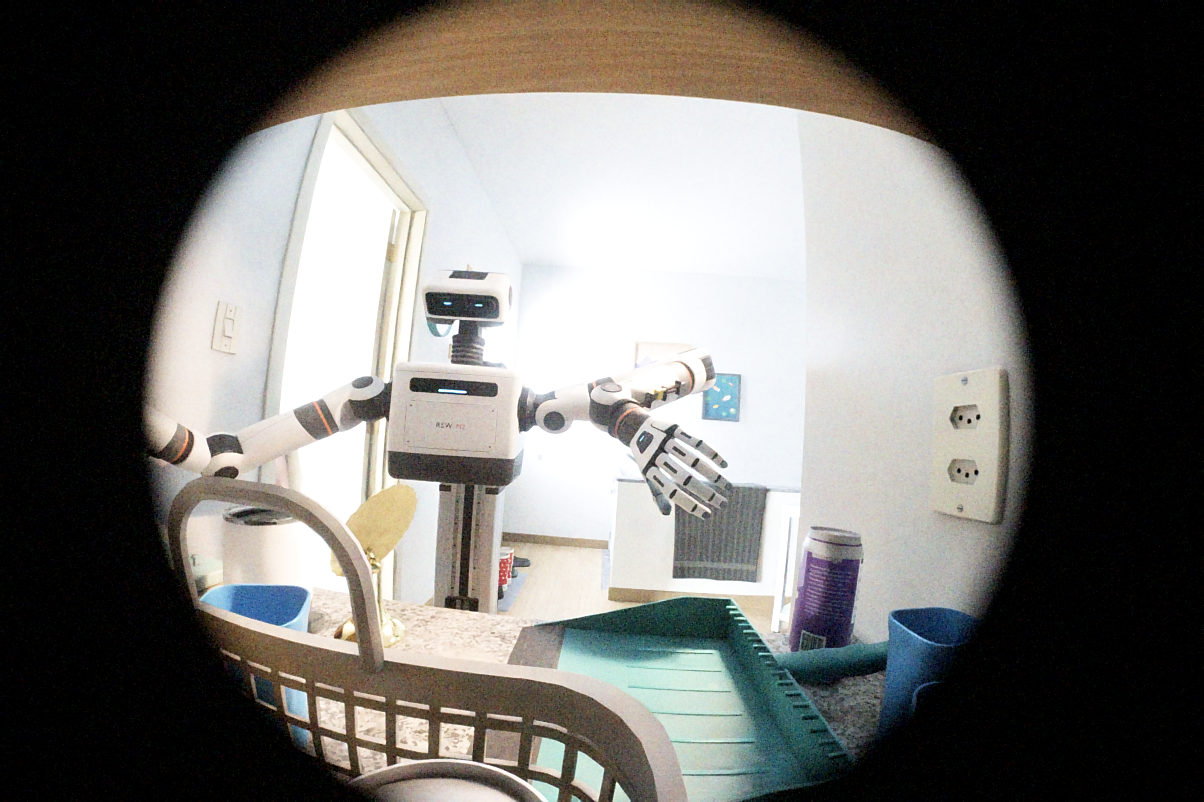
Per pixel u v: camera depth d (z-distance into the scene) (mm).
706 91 217
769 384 3582
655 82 214
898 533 351
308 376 1776
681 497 439
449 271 908
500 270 3045
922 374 335
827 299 517
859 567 308
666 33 178
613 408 578
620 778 98
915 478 336
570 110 1793
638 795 87
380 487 1696
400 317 1744
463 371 847
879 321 403
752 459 3554
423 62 201
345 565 111
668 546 2476
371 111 1241
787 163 2023
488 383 848
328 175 2031
